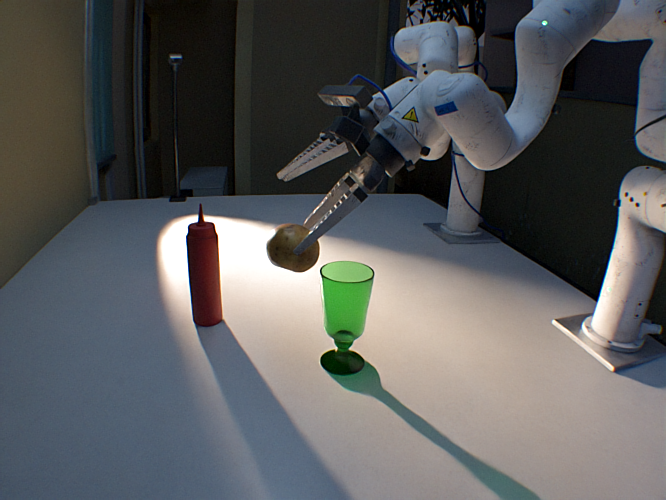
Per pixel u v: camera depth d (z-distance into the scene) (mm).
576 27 447
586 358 646
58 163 1095
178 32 3197
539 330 734
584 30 452
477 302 834
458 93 464
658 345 658
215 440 461
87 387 516
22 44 795
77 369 549
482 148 513
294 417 510
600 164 2552
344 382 583
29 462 376
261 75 2985
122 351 607
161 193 3599
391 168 577
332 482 417
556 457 444
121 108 2270
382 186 3393
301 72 3038
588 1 437
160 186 3552
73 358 572
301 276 913
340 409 529
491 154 518
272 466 433
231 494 390
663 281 2078
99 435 439
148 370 571
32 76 868
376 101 711
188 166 3648
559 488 399
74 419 455
